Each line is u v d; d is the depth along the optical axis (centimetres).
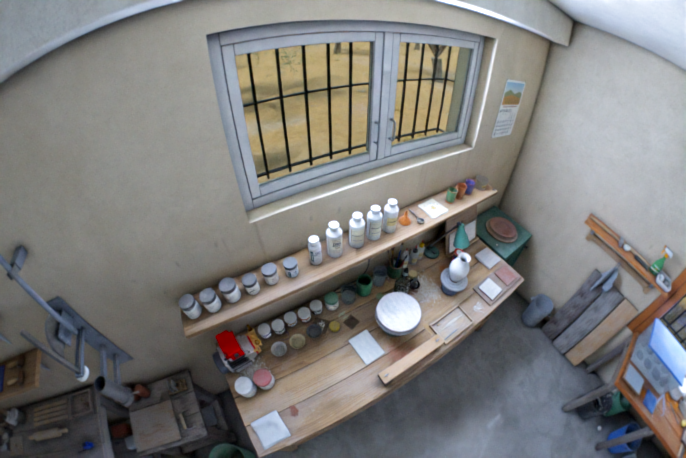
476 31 98.7
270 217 107.4
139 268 85.1
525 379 181.0
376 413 173.4
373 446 154.6
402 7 76.9
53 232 56.0
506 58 120.1
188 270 99.4
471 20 93.3
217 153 79.4
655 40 49.8
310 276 117.0
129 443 111.1
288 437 102.1
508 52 117.8
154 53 50.4
